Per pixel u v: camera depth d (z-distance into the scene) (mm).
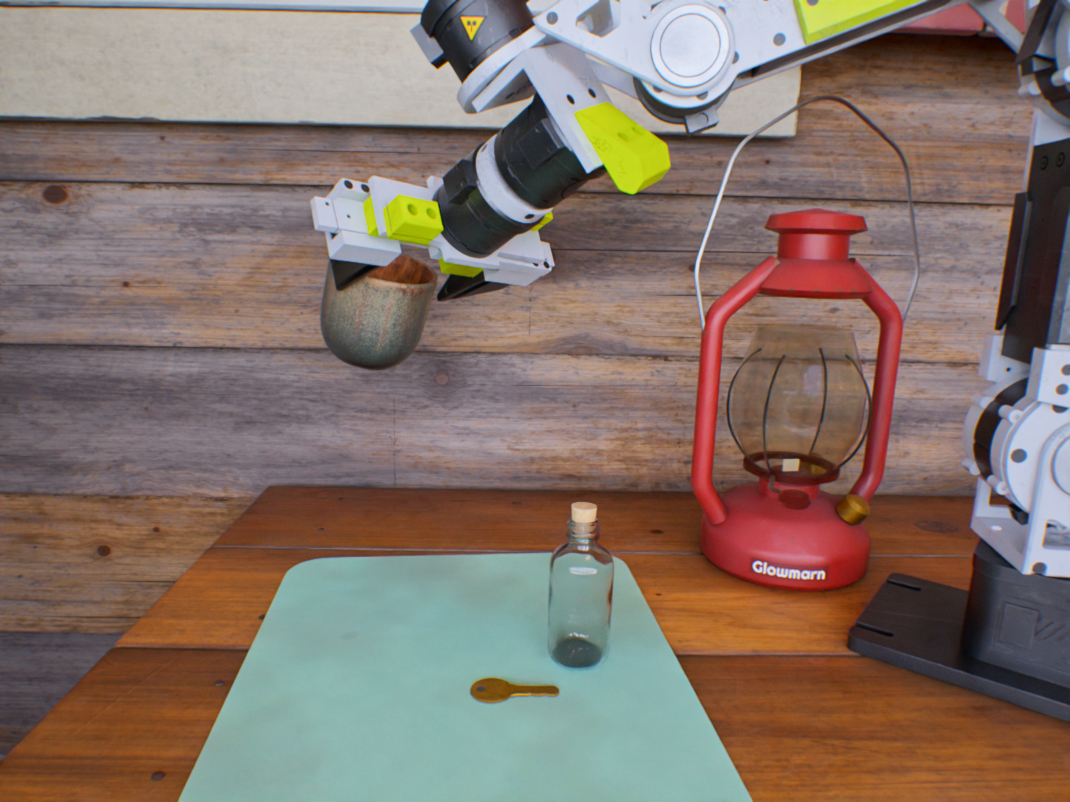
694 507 756
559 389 794
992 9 436
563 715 419
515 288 766
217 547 639
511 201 462
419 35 446
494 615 527
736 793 362
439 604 541
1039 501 426
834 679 463
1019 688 438
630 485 815
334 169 734
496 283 592
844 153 741
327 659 467
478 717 415
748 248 764
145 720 408
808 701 440
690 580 595
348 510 726
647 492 798
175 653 474
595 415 800
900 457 815
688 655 492
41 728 398
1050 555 432
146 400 787
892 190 749
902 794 366
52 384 782
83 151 726
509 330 774
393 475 807
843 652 495
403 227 462
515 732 403
